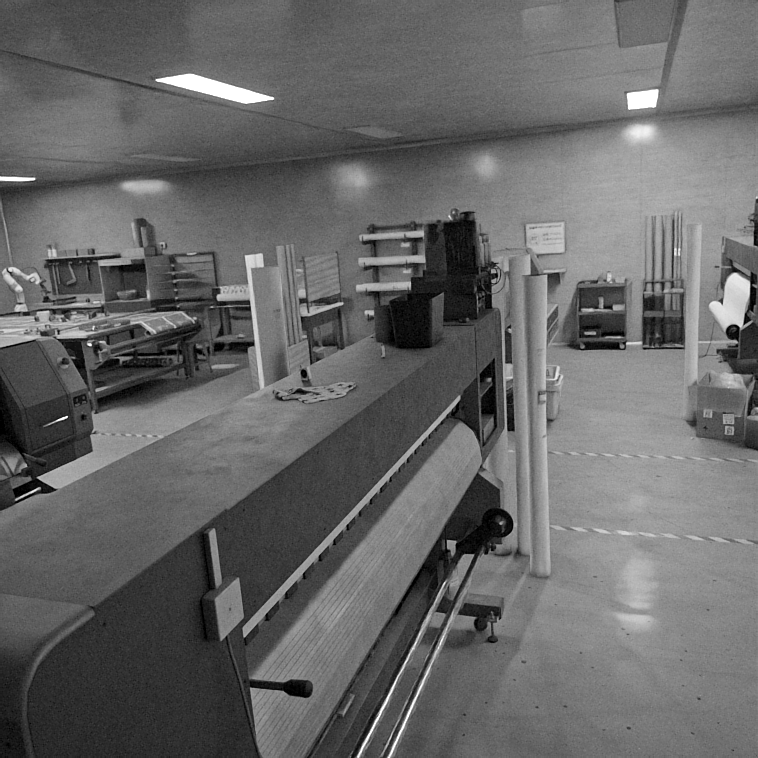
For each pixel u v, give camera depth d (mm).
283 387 1961
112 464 1391
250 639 1349
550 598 3408
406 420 1990
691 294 5772
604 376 7785
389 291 10458
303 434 1498
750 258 6088
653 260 9165
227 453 1407
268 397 1856
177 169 11123
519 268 3523
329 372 2118
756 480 4636
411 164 9922
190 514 1100
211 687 1077
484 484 2986
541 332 3337
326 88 5543
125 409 7907
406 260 9804
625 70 5717
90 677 836
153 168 10725
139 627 920
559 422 6221
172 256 11516
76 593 877
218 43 4012
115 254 11775
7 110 5476
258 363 7107
